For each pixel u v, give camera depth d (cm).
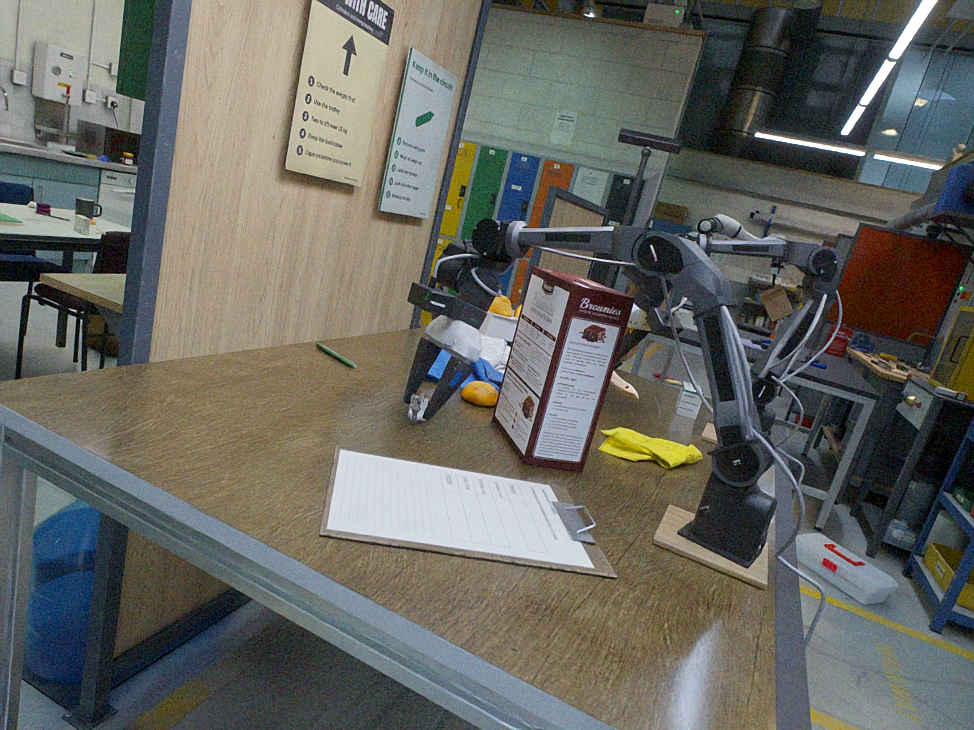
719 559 81.9
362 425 99.1
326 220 162.8
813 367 399.0
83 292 130.0
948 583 293.8
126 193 515.8
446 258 100.9
